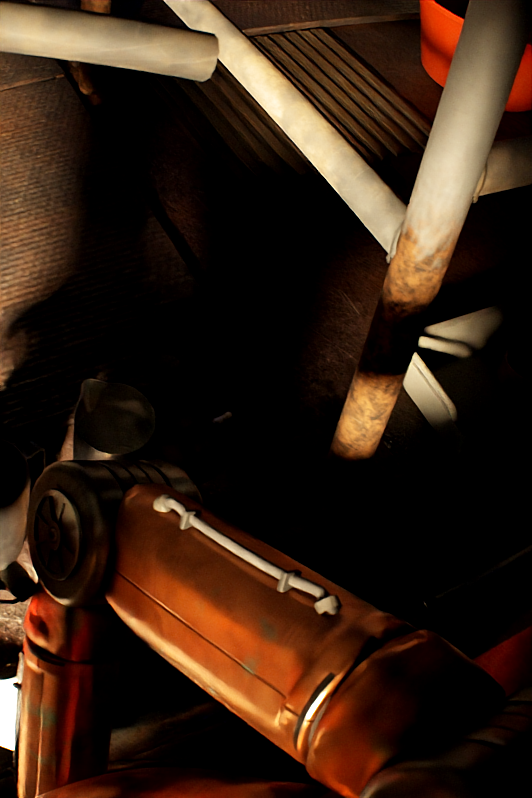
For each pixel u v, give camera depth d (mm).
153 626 495
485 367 1125
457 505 1077
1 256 1115
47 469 565
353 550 1015
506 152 674
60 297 1084
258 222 1226
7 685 855
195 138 1323
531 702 378
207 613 461
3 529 819
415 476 1013
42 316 1062
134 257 1141
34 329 1048
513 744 338
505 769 322
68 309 1073
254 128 1357
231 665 447
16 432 957
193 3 944
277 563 473
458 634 1410
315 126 811
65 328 1055
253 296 1149
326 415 1049
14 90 1349
